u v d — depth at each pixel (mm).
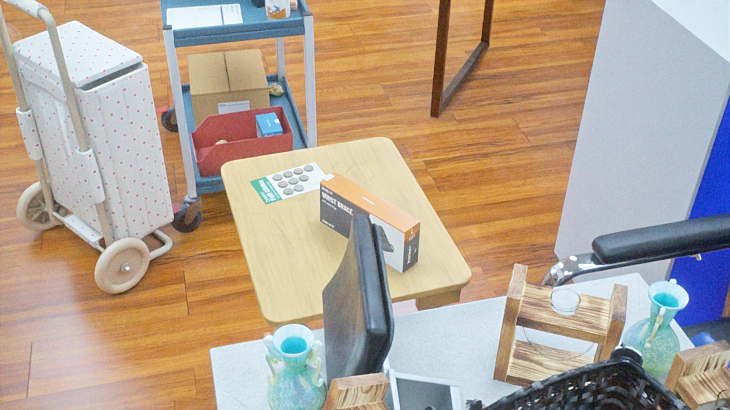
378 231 1139
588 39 3631
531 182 2762
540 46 3571
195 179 2473
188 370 2089
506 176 2788
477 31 3682
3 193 2677
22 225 2453
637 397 819
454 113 3113
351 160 1706
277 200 1592
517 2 3941
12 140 2928
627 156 1976
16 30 3633
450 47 3553
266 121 2525
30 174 2763
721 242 1492
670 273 1886
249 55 2791
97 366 2096
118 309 2260
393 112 3113
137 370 2087
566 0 3967
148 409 1990
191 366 2100
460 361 1163
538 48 3555
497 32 3676
